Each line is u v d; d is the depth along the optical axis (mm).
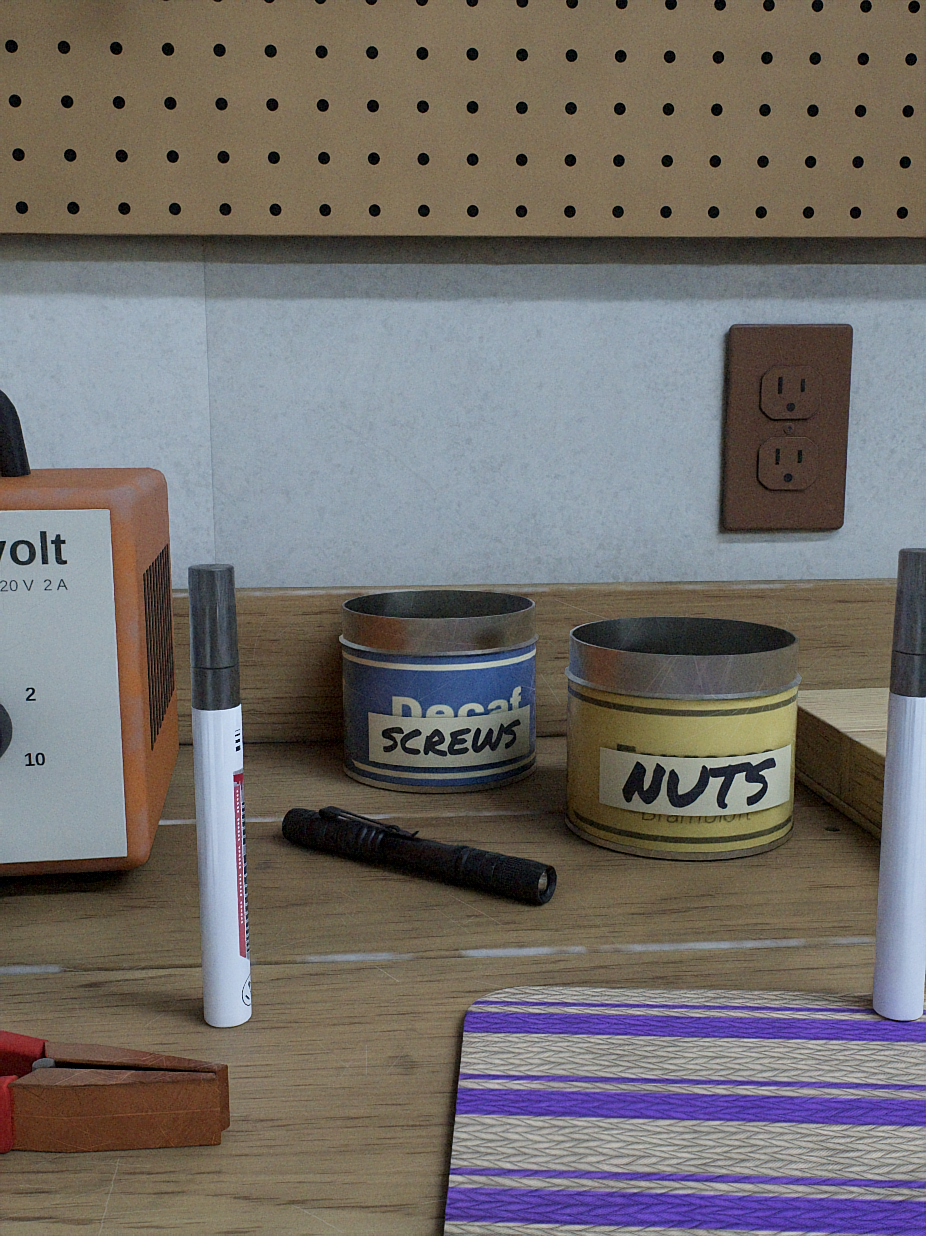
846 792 569
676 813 512
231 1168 310
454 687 599
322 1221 290
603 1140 314
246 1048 368
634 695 511
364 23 640
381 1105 337
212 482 697
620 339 700
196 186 648
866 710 610
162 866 514
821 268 701
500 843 539
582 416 705
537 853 527
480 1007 383
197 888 490
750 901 475
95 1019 386
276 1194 300
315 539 706
